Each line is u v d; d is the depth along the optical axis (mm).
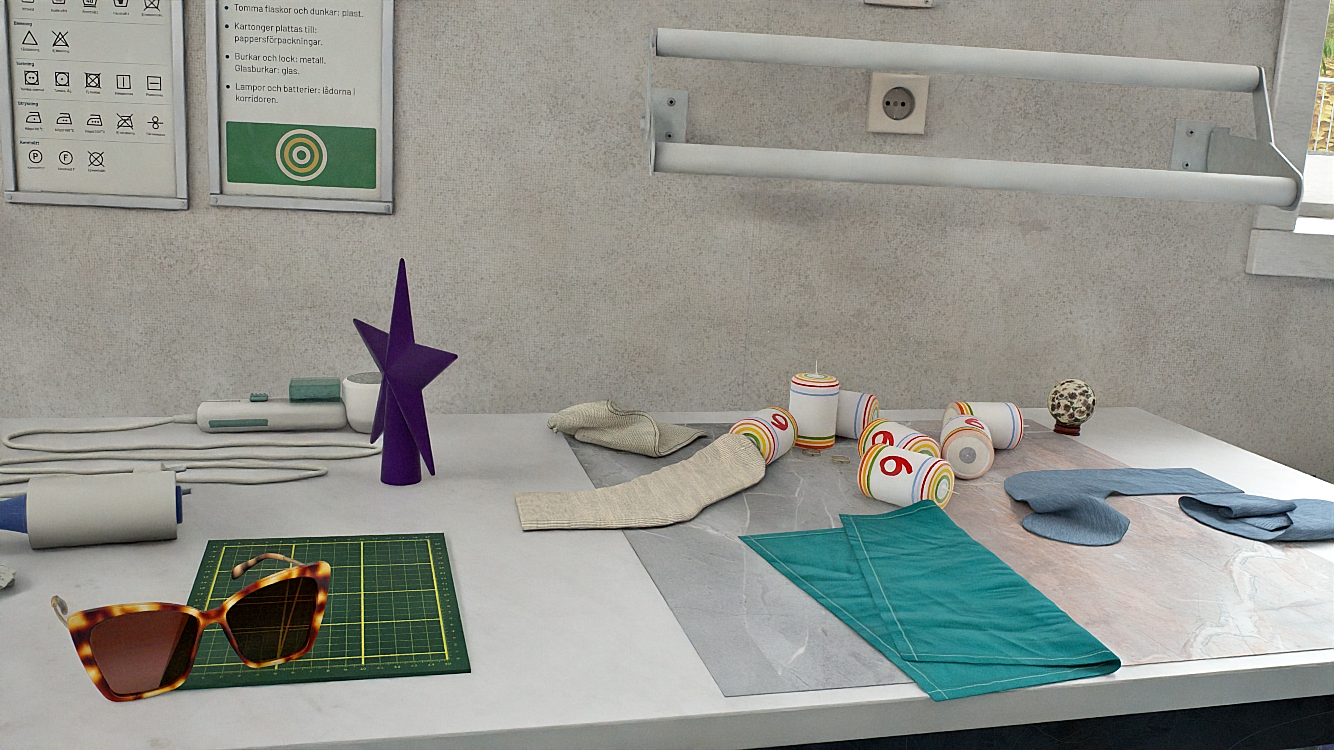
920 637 786
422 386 1019
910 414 1426
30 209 1415
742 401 1509
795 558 922
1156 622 836
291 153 1414
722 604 830
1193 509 1097
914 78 1414
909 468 1039
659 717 670
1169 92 1450
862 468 1067
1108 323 1510
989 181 1249
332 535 924
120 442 1138
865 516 1031
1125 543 1000
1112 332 1513
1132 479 1185
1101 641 800
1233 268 1503
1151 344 1519
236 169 1415
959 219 1472
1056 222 1479
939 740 741
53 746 602
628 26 1403
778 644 770
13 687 660
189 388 1471
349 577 836
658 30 1310
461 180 1432
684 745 677
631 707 679
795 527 998
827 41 1320
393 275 1453
